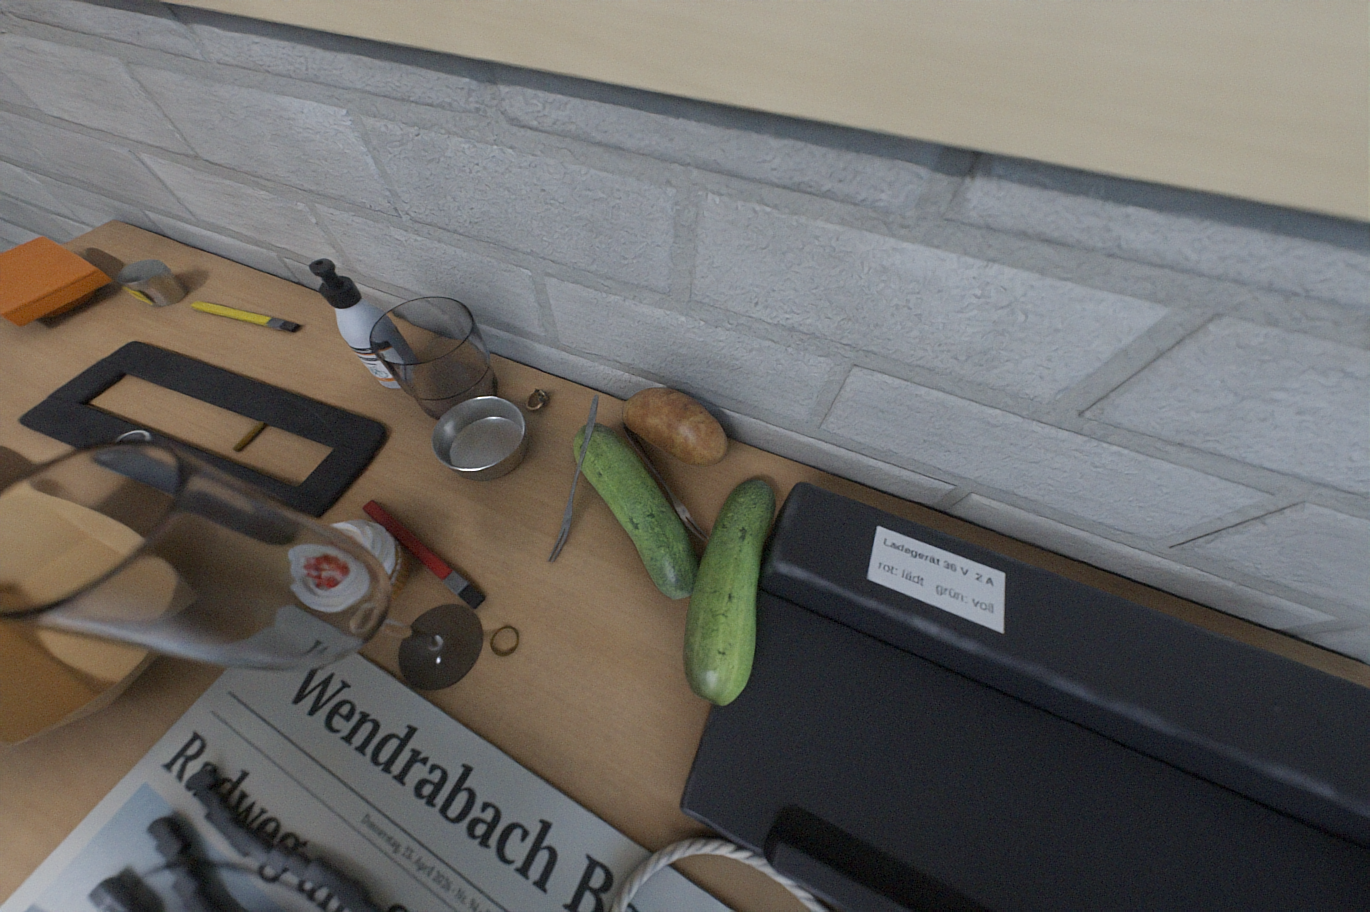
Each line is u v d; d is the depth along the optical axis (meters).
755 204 0.229
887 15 0.143
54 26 0.342
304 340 0.452
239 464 0.372
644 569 0.324
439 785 0.253
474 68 0.233
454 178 0.294
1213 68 0.125
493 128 0.256
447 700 0.278
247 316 0.461
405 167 0.304
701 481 0.364
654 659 0.292
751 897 0.230
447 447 0.370
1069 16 0.129
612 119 0.221
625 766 0.260
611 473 0.319
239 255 0.518
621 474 0.316
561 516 0.347
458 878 0.232
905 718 0.261
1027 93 0.144
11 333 0.456
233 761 0.259
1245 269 0.169
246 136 0.346
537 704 0.277
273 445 0.382
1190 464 0.242
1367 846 0.230
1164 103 0.134
